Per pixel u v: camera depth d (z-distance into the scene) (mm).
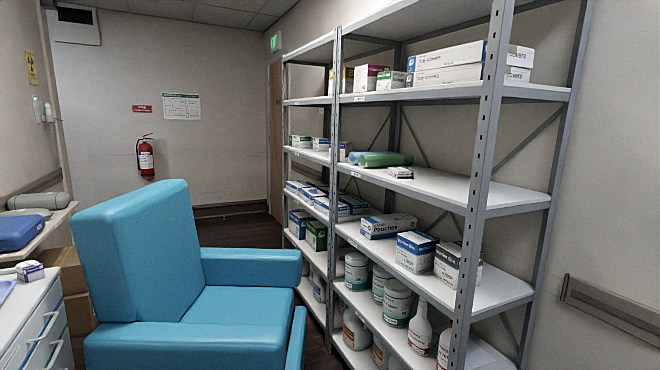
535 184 1120
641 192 865
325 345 1924
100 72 3449
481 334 1371
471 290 936
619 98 894
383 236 1527
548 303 1108
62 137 2684
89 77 3416
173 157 3936
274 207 4251
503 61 801
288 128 3459
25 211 1599
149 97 3696
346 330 1751
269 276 1688
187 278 1490
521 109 1147
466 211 908
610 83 910
